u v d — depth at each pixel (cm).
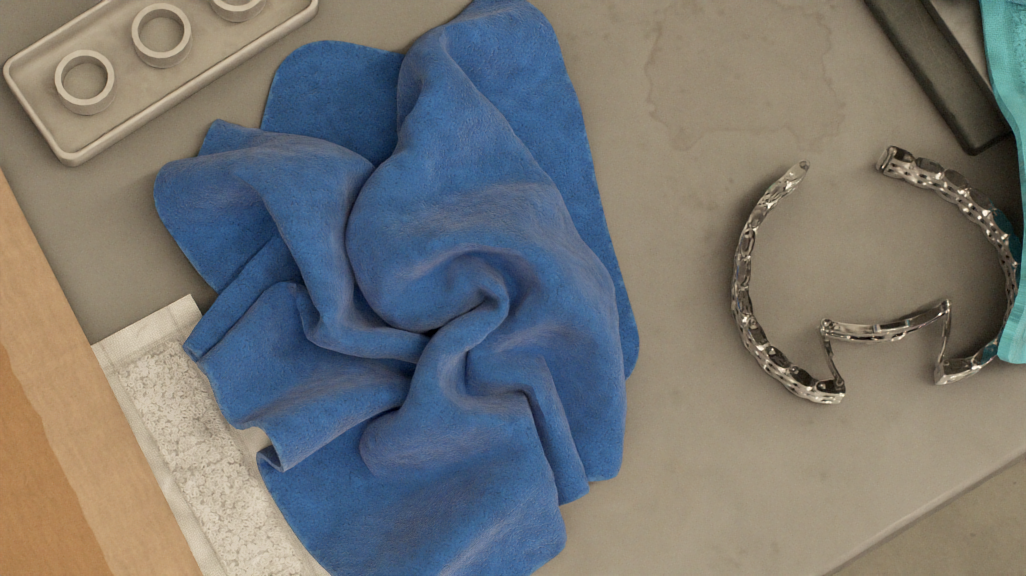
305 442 88.9
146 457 91.3
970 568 184.1
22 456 90.7
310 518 90.8
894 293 94.8
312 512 90.8
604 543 91.8
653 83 96.5
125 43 95.7
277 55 96.1
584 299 89.7
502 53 94.4
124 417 91.2
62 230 93.8
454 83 91.6
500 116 93.1
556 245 90.4
